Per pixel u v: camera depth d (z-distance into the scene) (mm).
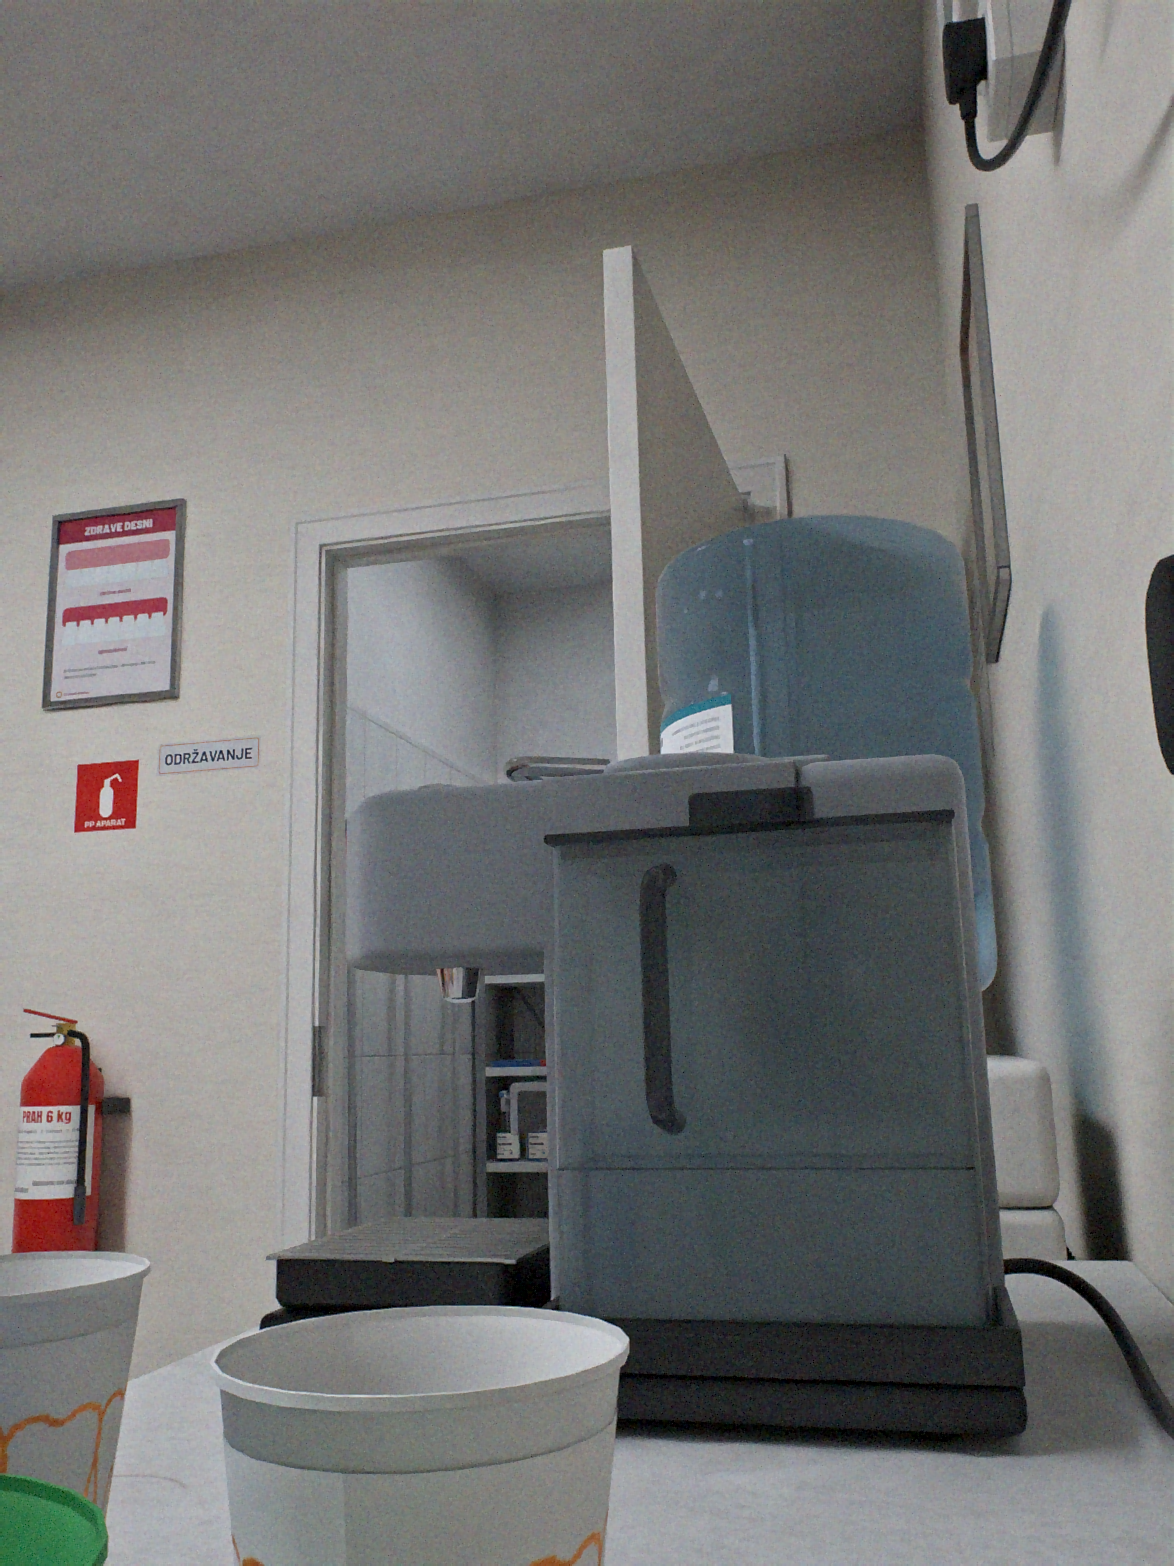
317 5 2349
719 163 2791
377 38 2428
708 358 2715
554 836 600
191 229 2975
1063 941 1182
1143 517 669
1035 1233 900
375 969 666
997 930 2154
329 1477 195
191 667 2878
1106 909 899
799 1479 419
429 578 4642
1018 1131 914
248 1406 204
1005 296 1280
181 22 2380
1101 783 880
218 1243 2621
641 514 1717
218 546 2918
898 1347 448
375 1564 193
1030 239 1050
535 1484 200
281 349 2973
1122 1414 483
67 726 2927
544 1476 201
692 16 2394
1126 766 775
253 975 2709
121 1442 477
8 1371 285
